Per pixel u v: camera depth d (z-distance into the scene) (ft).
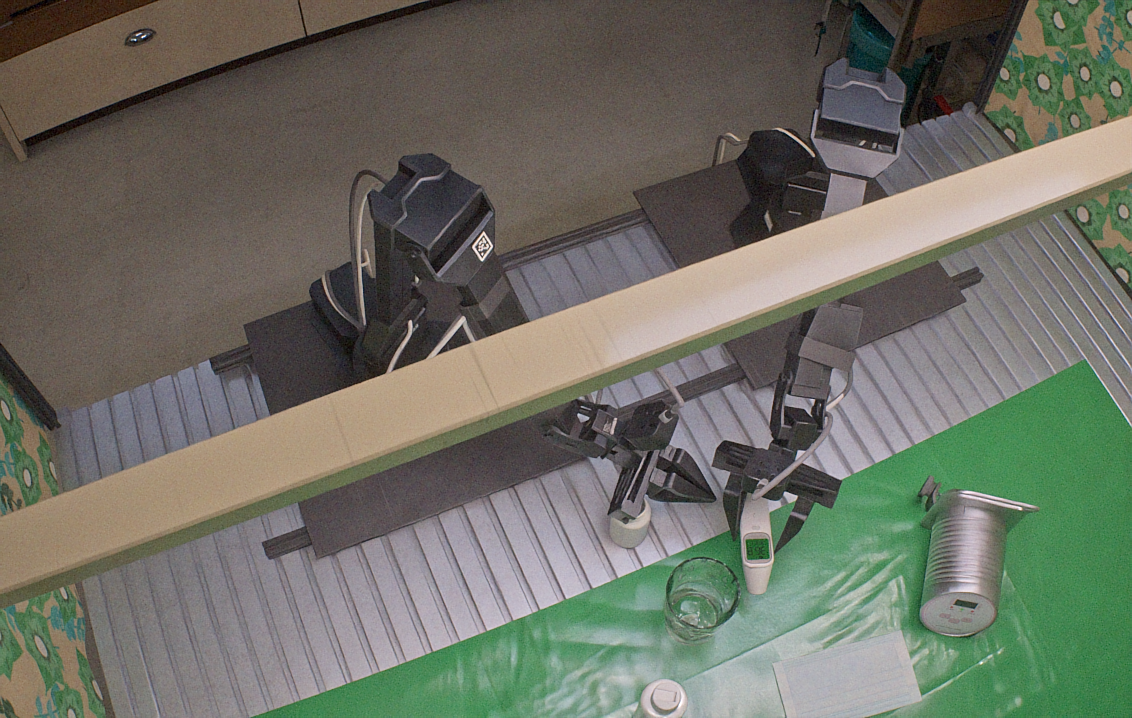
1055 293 4.797
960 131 5.366
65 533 1.214
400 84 9.485
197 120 9.255
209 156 8.990
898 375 4.497
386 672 3.750
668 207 4.888
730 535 4.078
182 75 9.178
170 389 4.407
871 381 4.525
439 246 3.050
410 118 9.232
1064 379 4.492
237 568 3.961
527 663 3.784
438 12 10.087
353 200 3.890
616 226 4.846
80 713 3.340
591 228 4.840
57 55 8.245
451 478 4.109
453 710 3.676
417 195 3.052
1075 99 4.702
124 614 3.826
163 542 1.238
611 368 1.367
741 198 4.929
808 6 10.267
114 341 7.883
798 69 9.695
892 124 3.363
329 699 3.682
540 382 1.350
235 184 8.797
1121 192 4.608
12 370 3.827
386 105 9.327
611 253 4.890
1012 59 5.043
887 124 3.363
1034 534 4.066
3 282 8.211
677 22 10.036
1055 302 4.739
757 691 3.726
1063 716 3.618
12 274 8.259
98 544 1.208
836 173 3.435
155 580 3.915
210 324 7.982
